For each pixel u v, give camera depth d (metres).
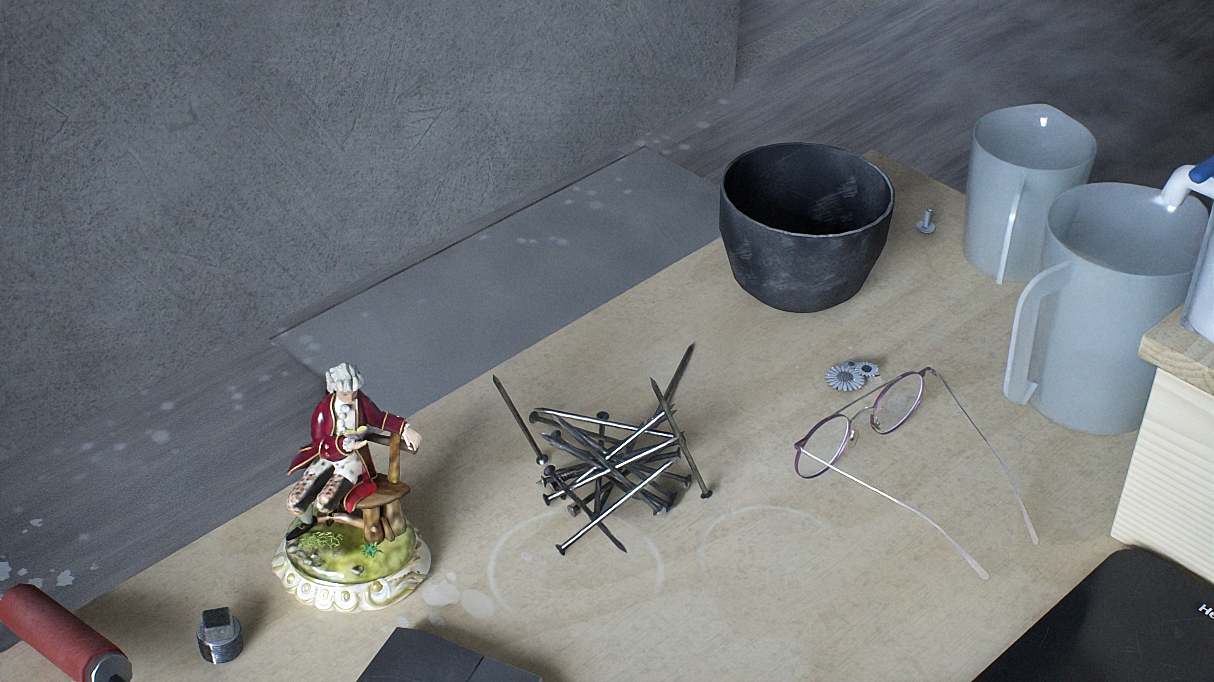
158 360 2.438
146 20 2.161
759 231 1.266
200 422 2.389
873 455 1.199
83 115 2.157
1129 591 1.078
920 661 1.051
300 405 2.424
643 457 1.164
